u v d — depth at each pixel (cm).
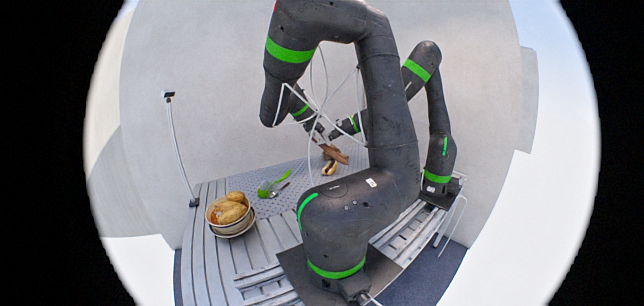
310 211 22.2
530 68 213.4
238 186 75.0
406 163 31.4
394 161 31.6
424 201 59.2
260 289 27.7
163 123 63.5
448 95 100.7
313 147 149.9
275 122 57.2
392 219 27.9
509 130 66.4
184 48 60.0
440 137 58.1
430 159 61.3
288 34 24.4
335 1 21.6
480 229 87.1
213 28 69.4
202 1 52.7
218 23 70.2
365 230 23.5
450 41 86.1
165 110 62.8
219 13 67.1
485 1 48.3
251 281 26.3
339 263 23.5
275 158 128.9
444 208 52.3
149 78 45.9
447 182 59.3
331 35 27.7
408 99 62.2
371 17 27.9
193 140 82.9
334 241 21.4
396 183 30.4
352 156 118.4
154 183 61.2
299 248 39.2
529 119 264.3
